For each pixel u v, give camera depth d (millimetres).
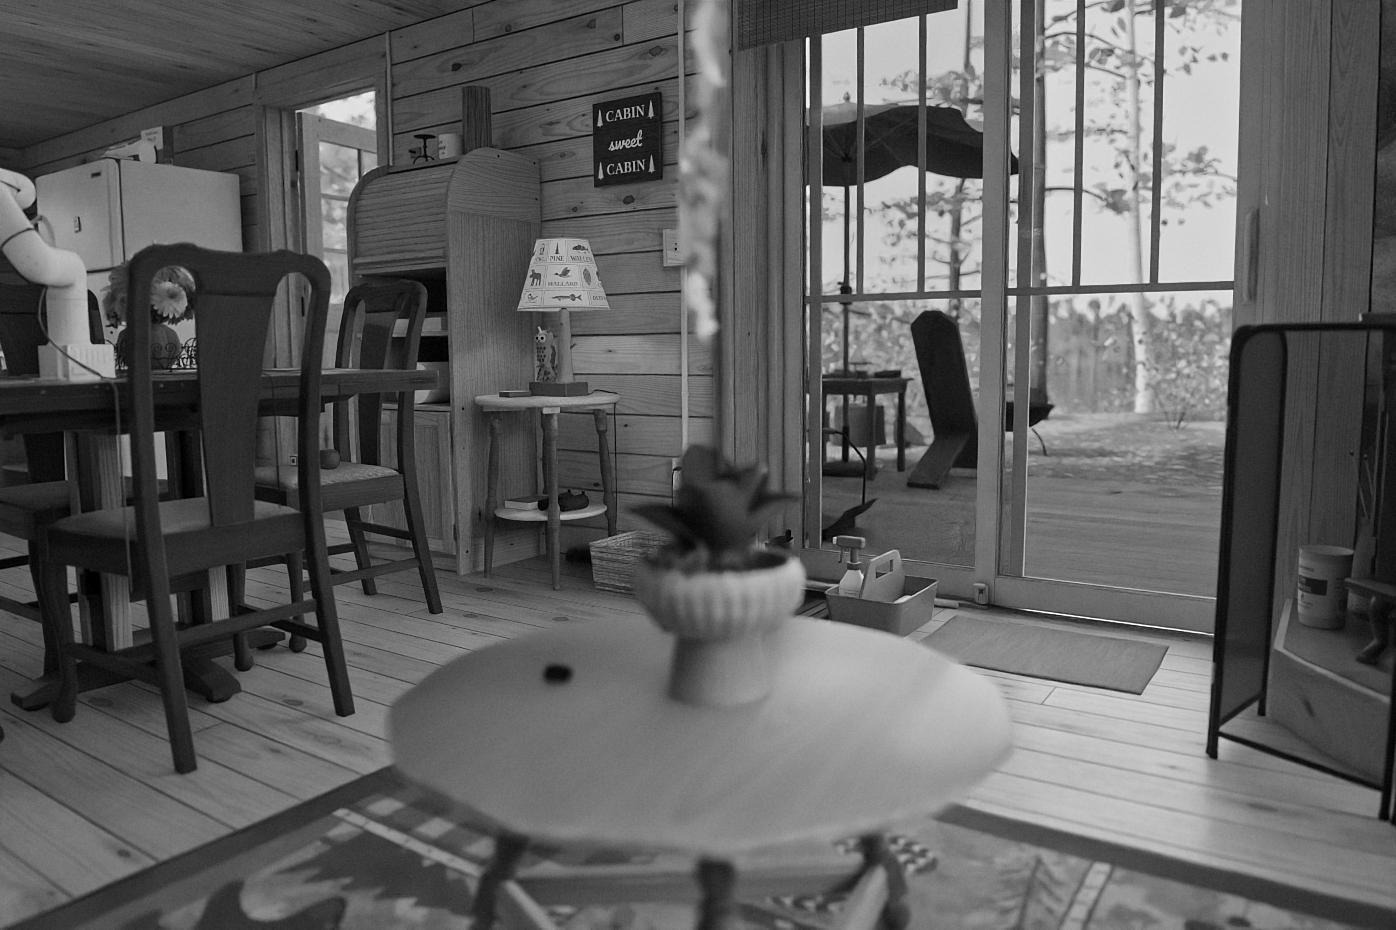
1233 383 1818
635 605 3114
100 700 2270
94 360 2090
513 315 3694
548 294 3275
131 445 1857
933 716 1040
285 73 4621
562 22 3651
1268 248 2502
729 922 891
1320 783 1773
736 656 1077
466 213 3471
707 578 1027
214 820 1686
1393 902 1378
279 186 4825
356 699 2287
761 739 985
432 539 3589
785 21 3055
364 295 3087
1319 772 1820
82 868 1517
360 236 3709
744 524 1076
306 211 4908
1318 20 2320
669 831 798
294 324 4932
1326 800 1705
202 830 1649
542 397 3357
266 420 4972
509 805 845
